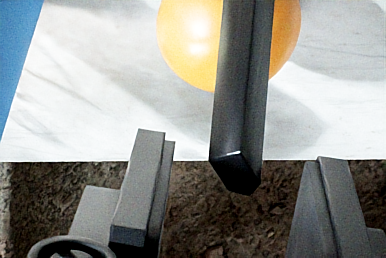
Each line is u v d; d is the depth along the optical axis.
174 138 0.427
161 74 0.388
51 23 0.376
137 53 0.380
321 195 0.144
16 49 0.312
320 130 0.394
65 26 0.376
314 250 0.135
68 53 0.391
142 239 0.123
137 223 0.123
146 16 0.359
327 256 0.126
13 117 0.445
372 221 0.914
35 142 0.460
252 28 0.157
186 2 0.289
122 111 0.418
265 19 0.161
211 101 0.396
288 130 0.400
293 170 0.965
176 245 1.020
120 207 0.127
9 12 0.312
